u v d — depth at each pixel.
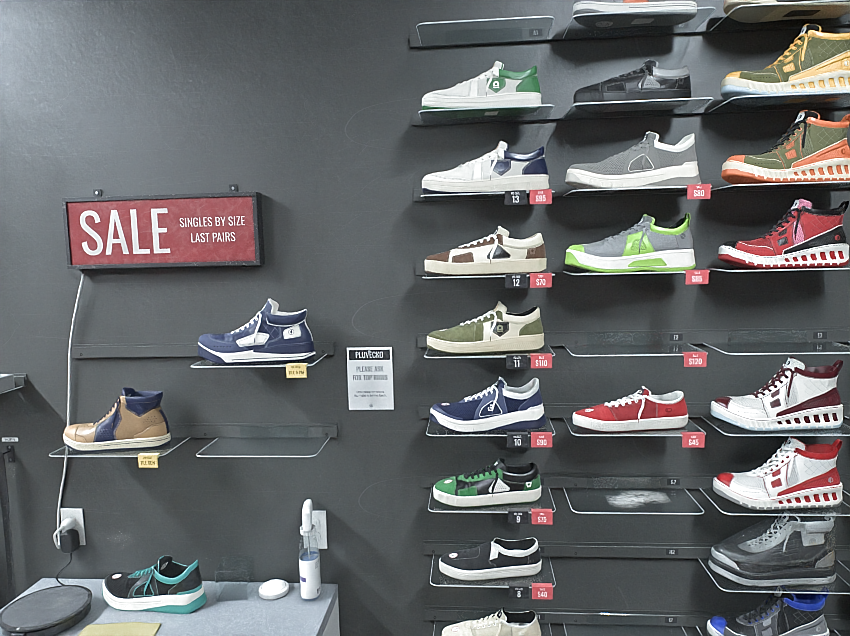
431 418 1.648
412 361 1.770
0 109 1.787
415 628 1.856
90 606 1.731
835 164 1.494
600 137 1.663
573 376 1.738
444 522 1.813
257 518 1.859
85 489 1.893
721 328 1.691
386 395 1.782
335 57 1.697
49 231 1.815
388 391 1.780
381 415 1.794
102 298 1.824
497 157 1.569
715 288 1.681
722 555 1.627
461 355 1.757
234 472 1.849
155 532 1.890
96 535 1.907
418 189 1.703
